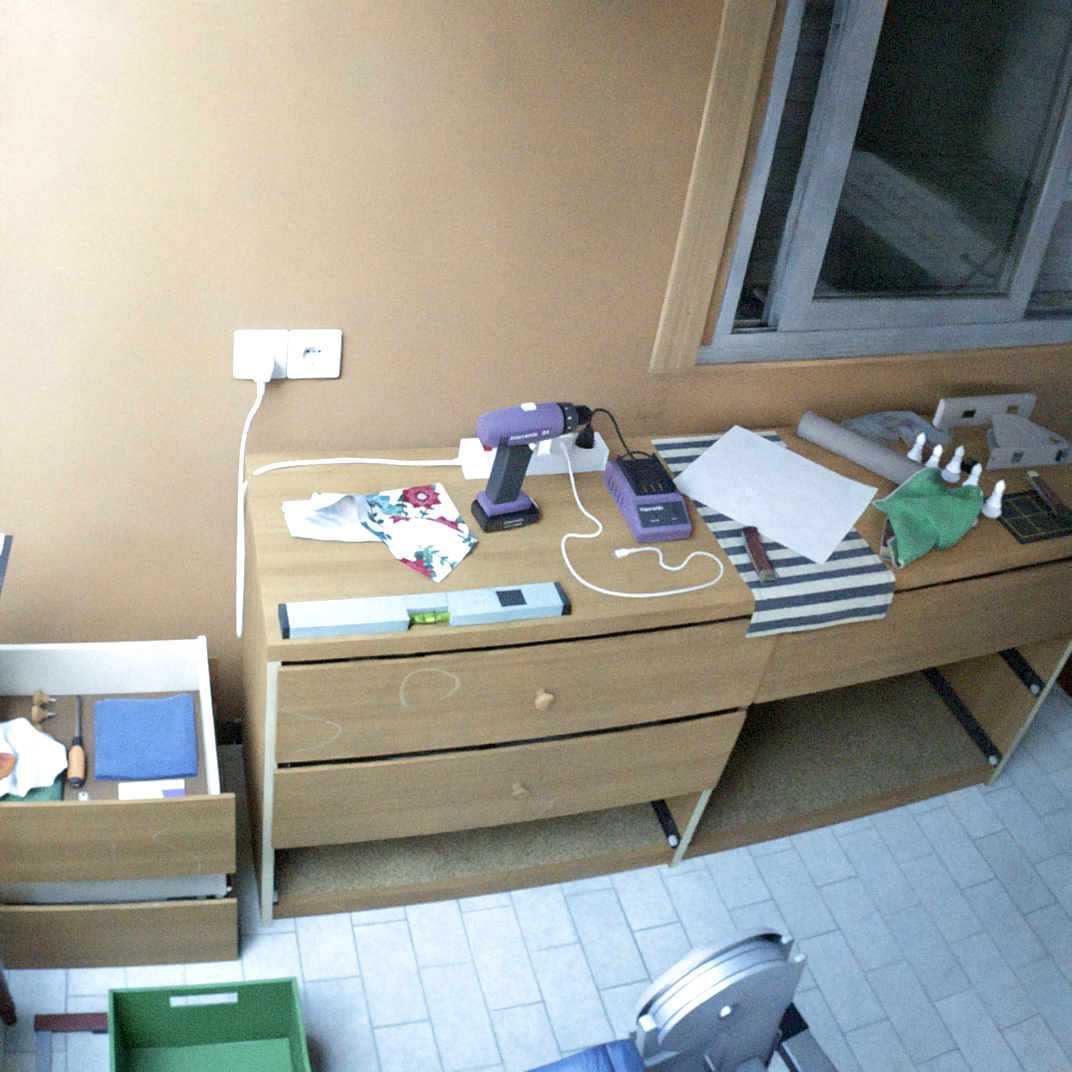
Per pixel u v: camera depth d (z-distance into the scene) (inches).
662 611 56.68
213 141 59.04
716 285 70.27
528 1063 56.37
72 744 62.78
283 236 62.29
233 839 55.86
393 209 63.04
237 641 74.69
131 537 68.95
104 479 66.64
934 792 76.95
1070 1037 56.03
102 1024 55.09
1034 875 69.46
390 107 60.40
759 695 62.49
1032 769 79.84
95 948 58.26
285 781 56.65
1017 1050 55.65
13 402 63.04
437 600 54.88
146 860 55.27
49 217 58.79
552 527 62.81
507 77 61.12
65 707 66.28
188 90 57.56
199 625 73.34
